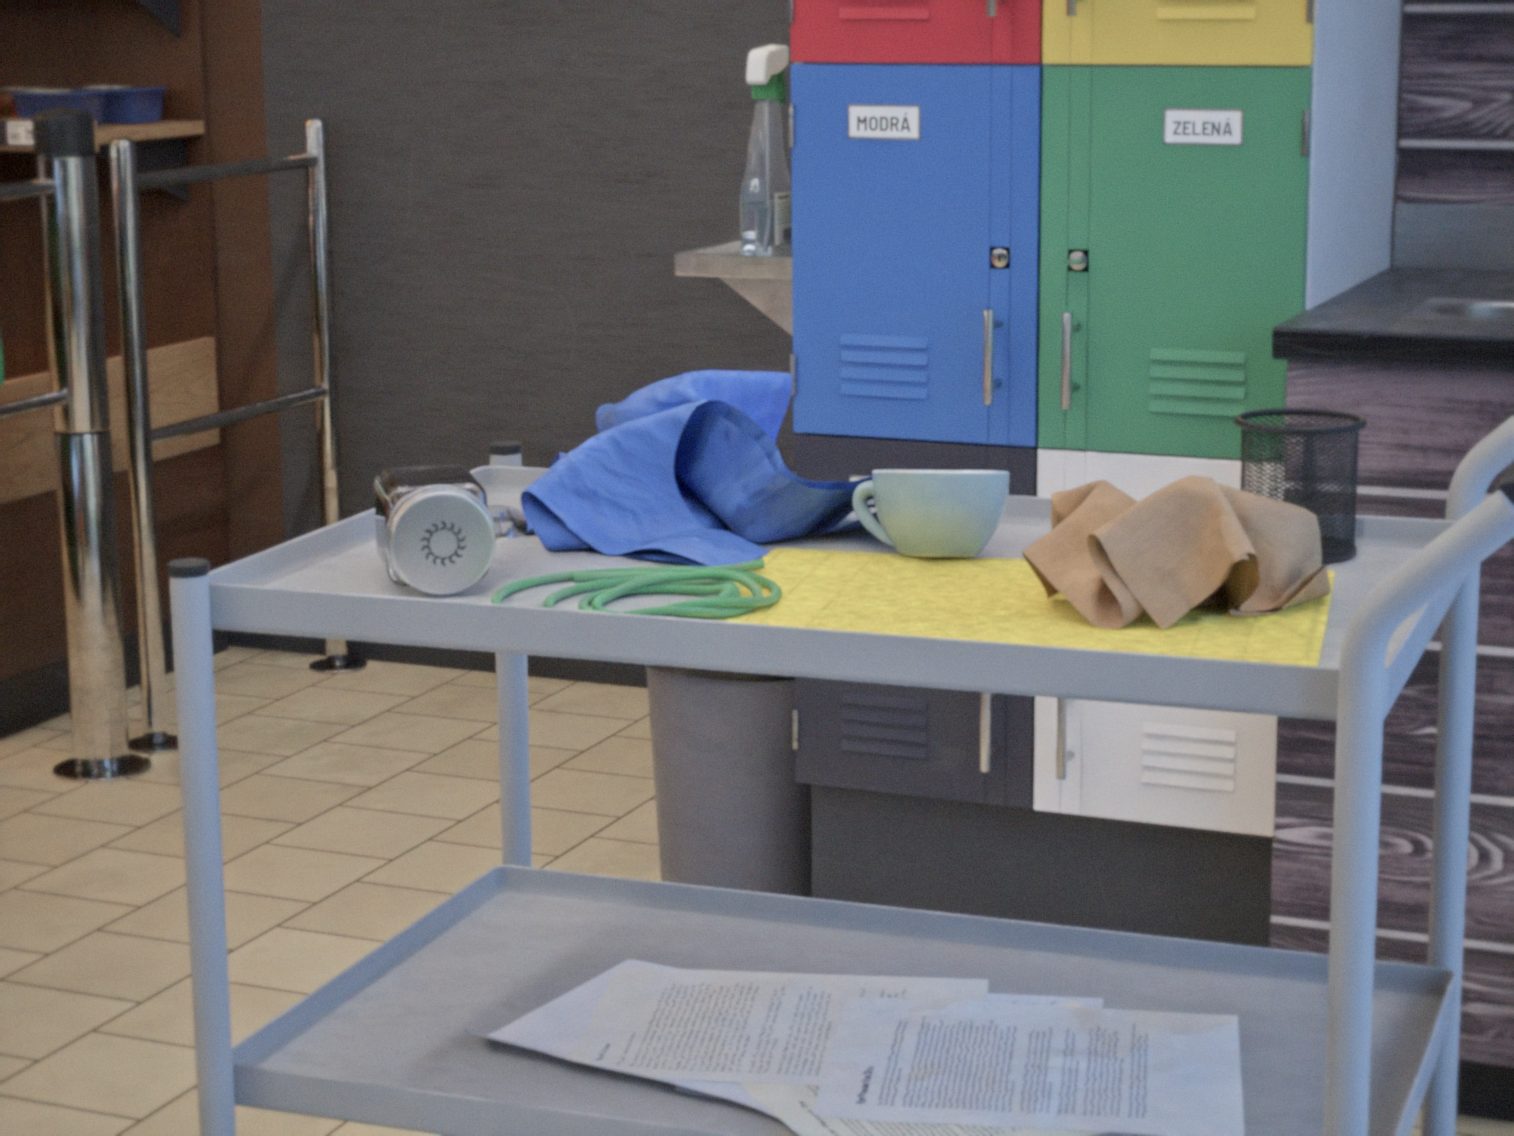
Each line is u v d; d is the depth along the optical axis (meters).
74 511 4.522
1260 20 3.123
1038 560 1.793
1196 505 1.769
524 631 1.769
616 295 5.012
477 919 2.253
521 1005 2.068
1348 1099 1.619
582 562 1.989
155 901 4.005
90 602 4.553
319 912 3.952
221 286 5.331
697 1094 1.900
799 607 1.827
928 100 3.290
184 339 5.363
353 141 5.159
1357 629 1.564
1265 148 3.148
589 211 5.000
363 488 5.296
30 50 5.371
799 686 3.504
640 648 1.744
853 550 2.020
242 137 5.249
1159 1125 1.844
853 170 3.344
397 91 5.103
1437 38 3.518
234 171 4.855
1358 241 3.406
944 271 3.324
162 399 5.196
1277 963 2.111
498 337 5.121
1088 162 3.230
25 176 5.432
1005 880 3.499
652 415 2.022
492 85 5.026
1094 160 3.227
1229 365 3.212
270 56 5.192
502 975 2.129
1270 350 3.191
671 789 3.775
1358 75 3.334
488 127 5.046
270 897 4.017
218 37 5.227
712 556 1.964
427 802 4.460
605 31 4.920
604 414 2.147
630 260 4.988
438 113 5.079
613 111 4.944
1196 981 2.103
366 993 2.094
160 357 5.181
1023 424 3.323
